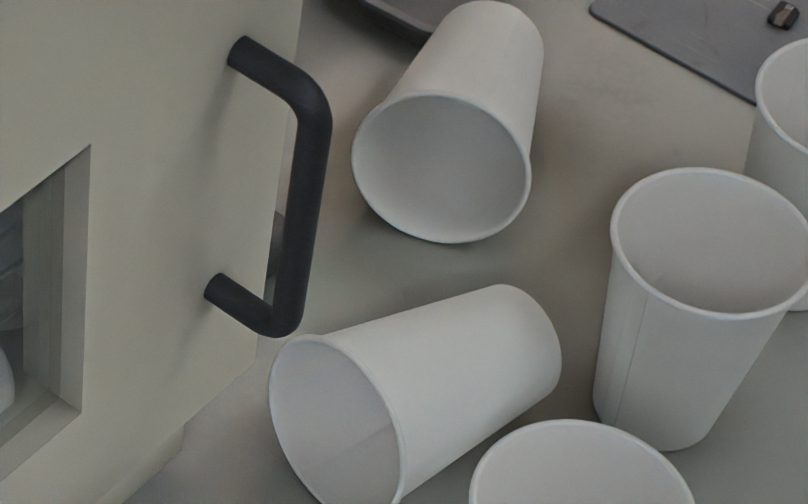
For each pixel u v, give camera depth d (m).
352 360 0.920
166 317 0.805
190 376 0.855
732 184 0.958
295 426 0.991
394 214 1.085
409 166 1.106
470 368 0.946
